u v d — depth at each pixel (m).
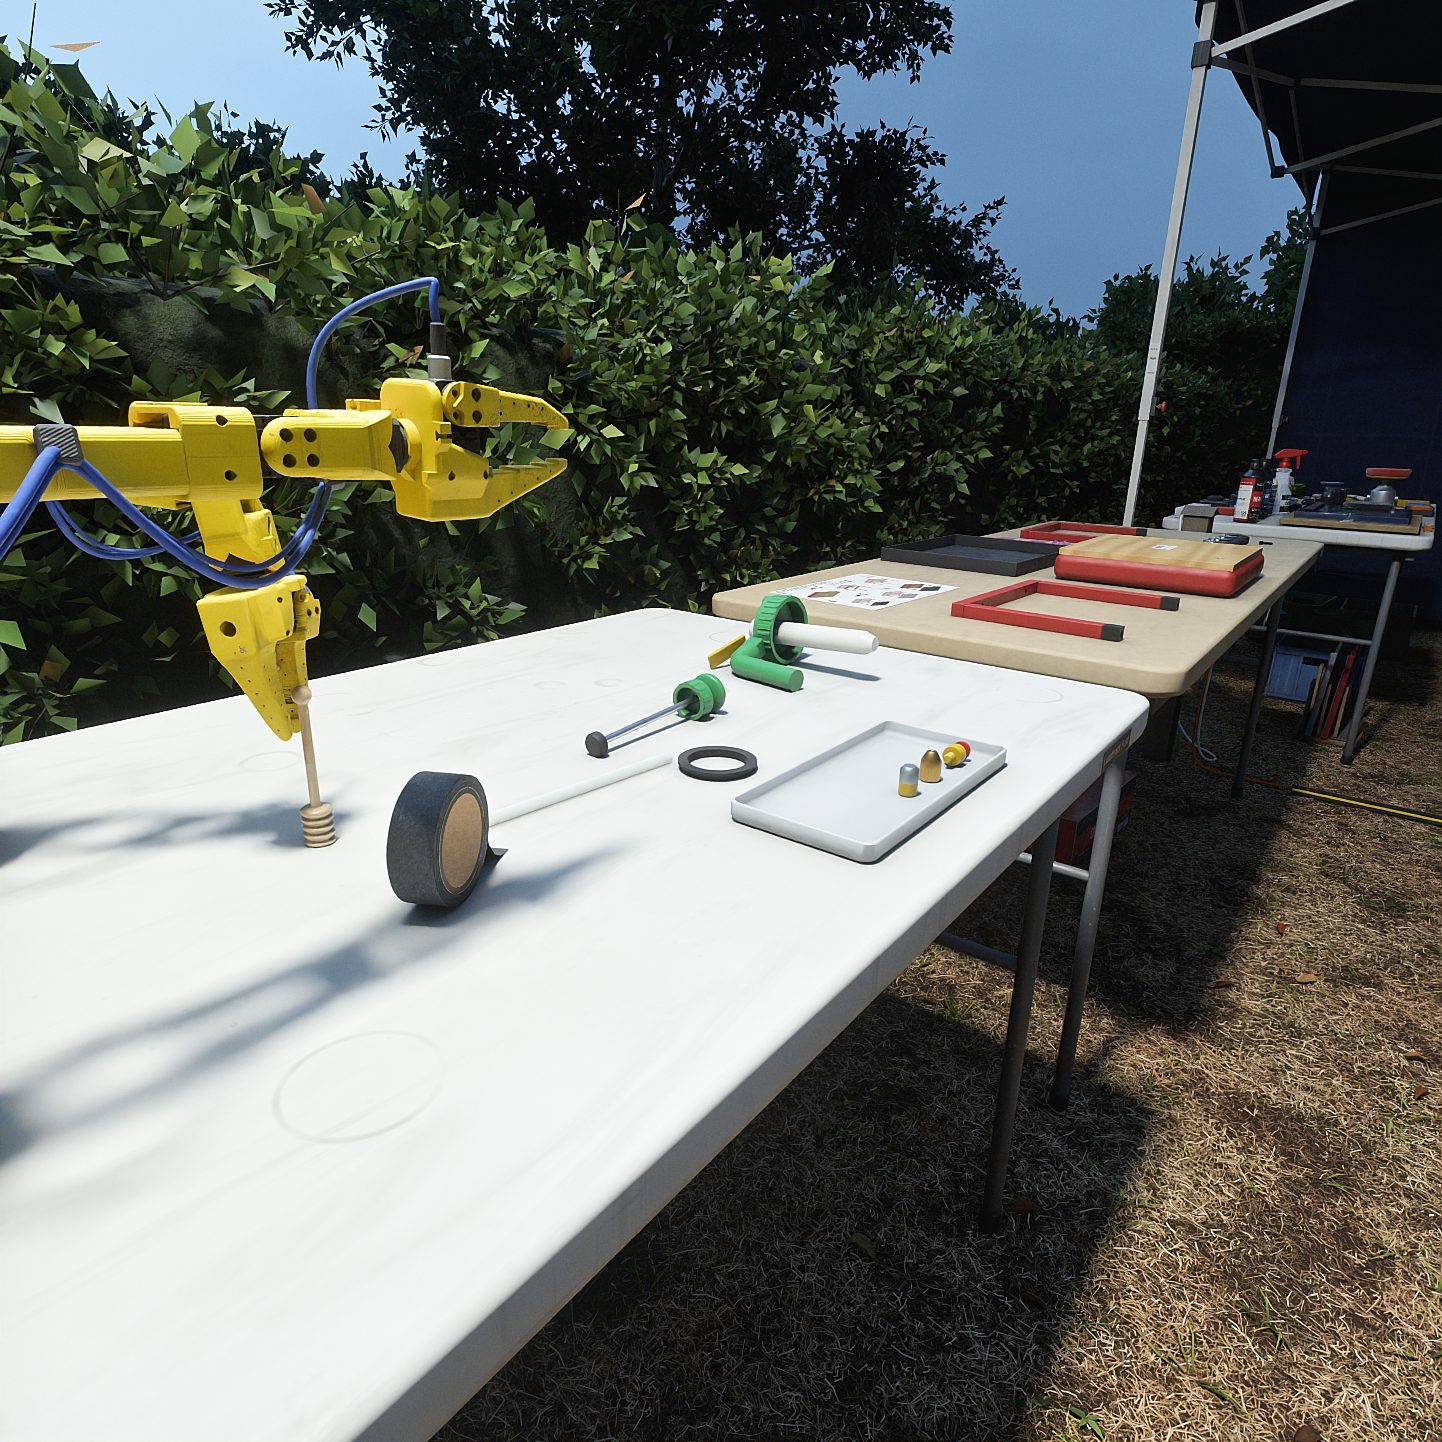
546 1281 0.323
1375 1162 1.348
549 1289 0.325
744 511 1.984
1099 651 1.198
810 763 0.747
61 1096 0.385
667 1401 0.997
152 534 0.339
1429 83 4.114
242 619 0.535
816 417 1.899
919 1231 1.214
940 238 18.432
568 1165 0.356
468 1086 0.396
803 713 0.914
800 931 0.523
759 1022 0.443
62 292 0.964
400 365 1.250
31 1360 0.278
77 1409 0.265
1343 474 5.034
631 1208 0.358
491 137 14.573
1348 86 3.506
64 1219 0.327
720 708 0.904
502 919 0.528
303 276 0.989
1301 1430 0.975
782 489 1.944
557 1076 0.404
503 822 0.654
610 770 0.755
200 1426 0.262
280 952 0.491
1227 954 1.873
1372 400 4.882
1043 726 0.892
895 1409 0.993
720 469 1.728
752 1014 0.449
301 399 1.170
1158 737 2.933
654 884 0.572
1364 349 4.852
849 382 2.181
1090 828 2.216
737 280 1.670
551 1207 0.337
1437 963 1.861
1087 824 2.189
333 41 13.099
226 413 0.354
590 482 1.602
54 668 0.972
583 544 1.578
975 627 1.323
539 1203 0.338
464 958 0.489
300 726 0.588
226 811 0.661
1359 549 2.803
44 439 0.301
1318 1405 1.007
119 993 0.453
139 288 1.032
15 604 0.973
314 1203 0.336
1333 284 4.865
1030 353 2.864
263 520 0.563
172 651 1.108
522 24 12.904
